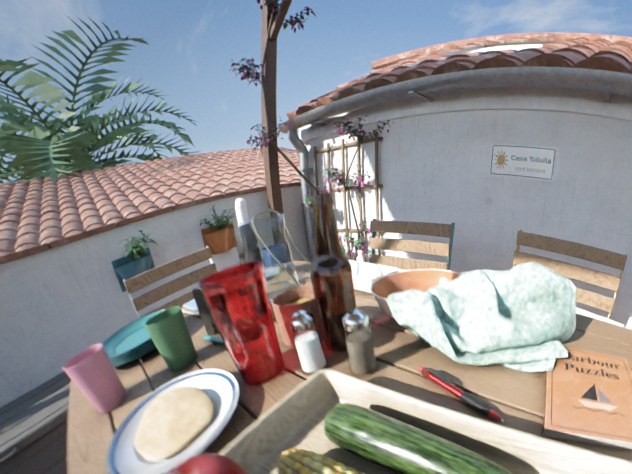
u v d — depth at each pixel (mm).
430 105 991
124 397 250
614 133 829
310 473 187
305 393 274
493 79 746
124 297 726
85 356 198
